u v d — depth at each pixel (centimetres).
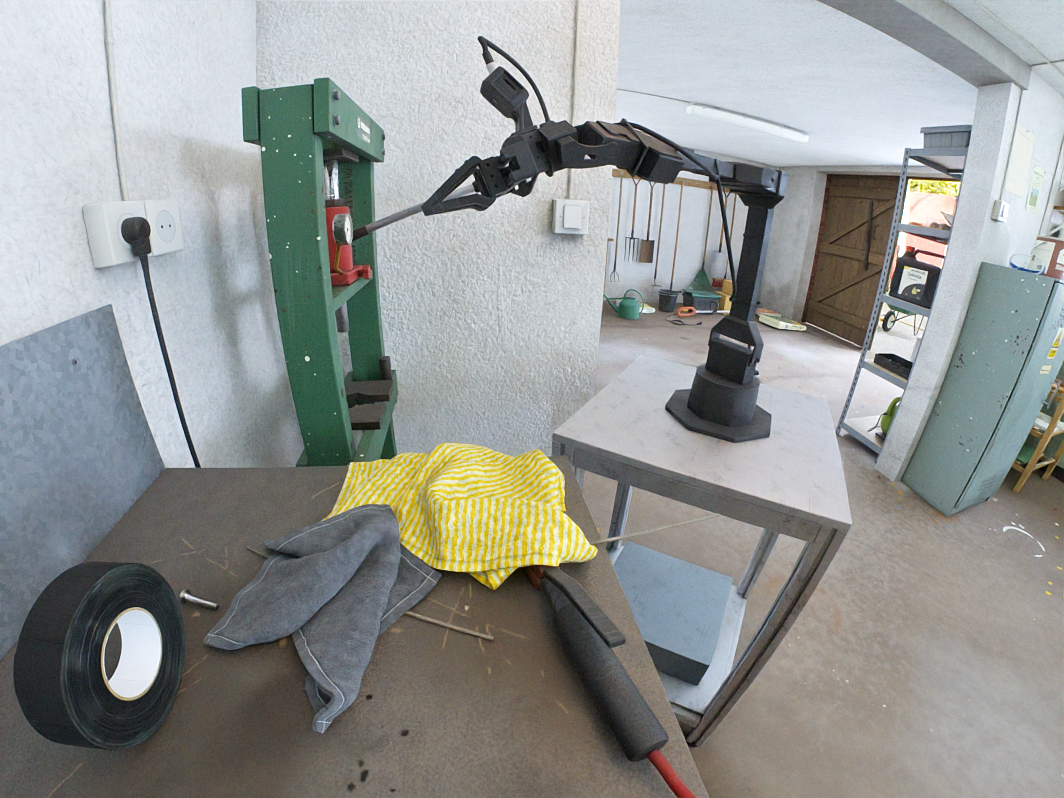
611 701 25.9
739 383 69.9
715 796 69.9
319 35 73.1
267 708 24.8
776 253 529.5
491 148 92.7
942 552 133.3
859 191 392.9
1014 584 110.7
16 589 24.1
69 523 32.0
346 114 52.1
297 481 52.0
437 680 29.5
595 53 85.4
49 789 14.7
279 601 31.7
